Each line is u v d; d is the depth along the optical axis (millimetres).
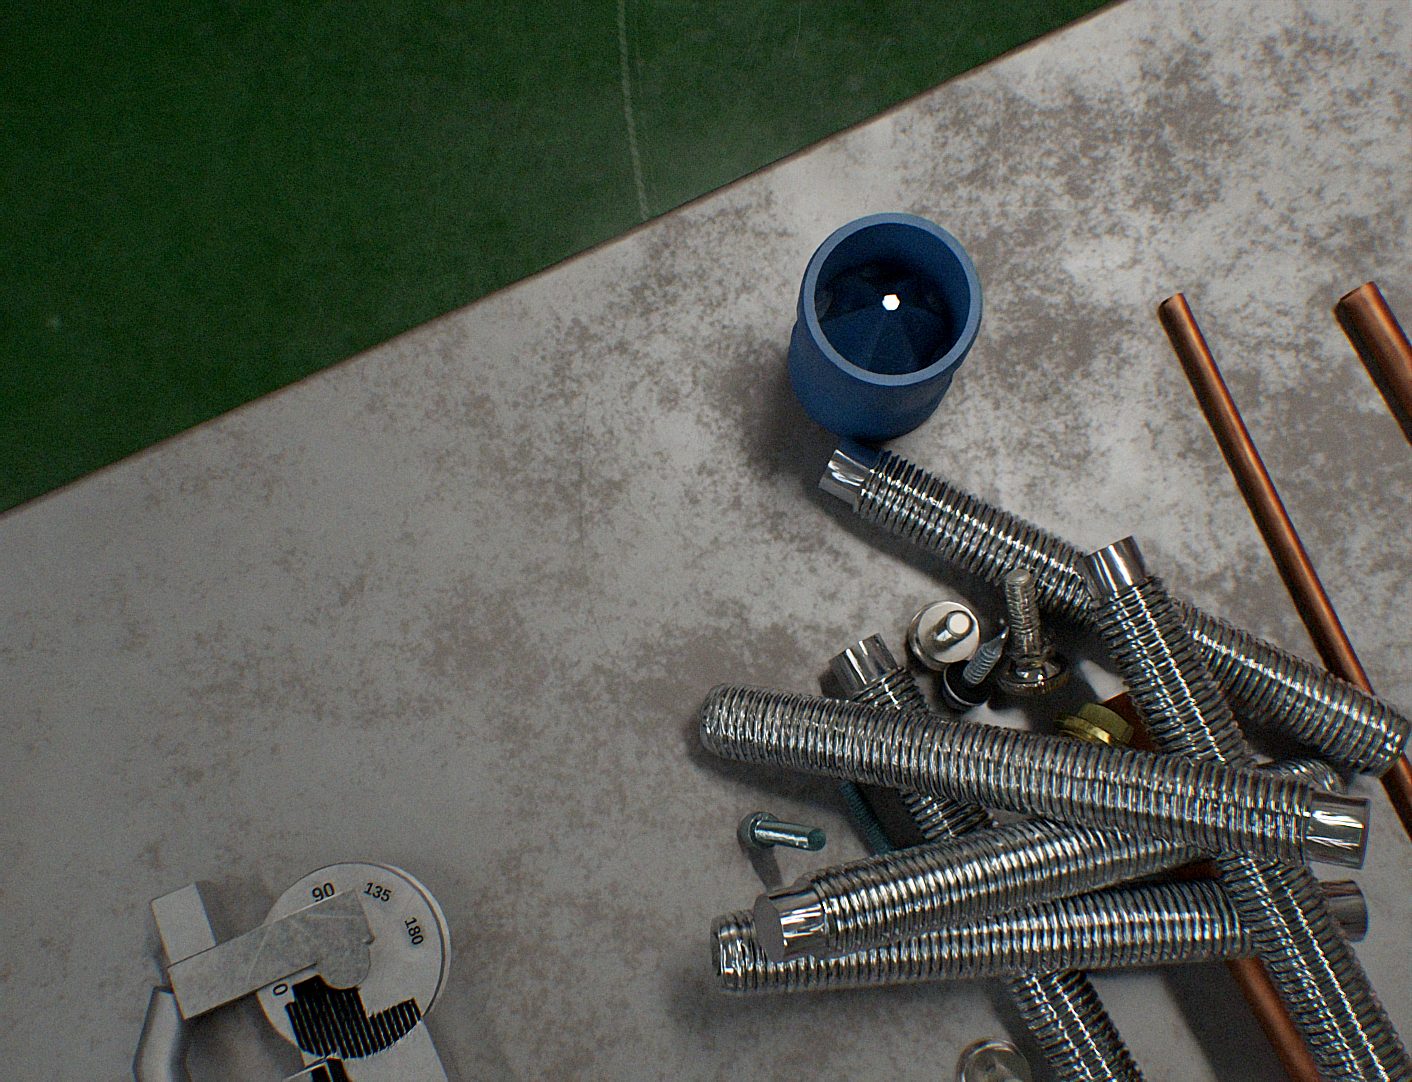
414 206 1393
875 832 458
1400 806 466
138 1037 459
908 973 420
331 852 465
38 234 1391
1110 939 424
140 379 1372
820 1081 456
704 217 492
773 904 391
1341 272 488
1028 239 491
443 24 1416
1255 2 501
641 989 459
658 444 482
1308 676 449
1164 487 479
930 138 495
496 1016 459
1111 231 491
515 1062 457
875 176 494
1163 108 496
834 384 438
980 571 461
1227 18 500
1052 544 458
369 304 1381
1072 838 418
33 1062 458
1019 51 500
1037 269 489
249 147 1401
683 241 491
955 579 476
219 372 1373
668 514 479
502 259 1386
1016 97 497
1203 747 414
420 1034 438
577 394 485
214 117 1405
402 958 441
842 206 492
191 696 472
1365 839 392
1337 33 499
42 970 461
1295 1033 445
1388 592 475
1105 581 421
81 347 1376
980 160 494
